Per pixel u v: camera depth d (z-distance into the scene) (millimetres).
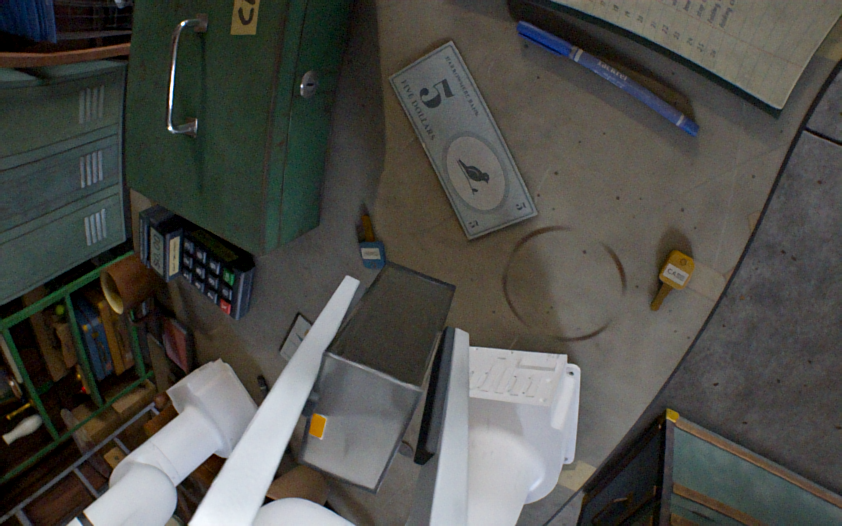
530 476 346
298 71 327
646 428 1180
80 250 1692
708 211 286
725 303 945
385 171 401
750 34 210
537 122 325
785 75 209
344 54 373
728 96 246
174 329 671
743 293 911
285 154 361
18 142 1185
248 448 53
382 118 382
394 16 338
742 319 932
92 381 2002
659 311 334
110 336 2131
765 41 207
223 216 388
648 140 291
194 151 376
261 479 50
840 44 198
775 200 792
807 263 794
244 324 589
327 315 80
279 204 380
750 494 866
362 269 457
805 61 200
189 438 573
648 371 357
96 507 362
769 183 252
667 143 284
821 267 778
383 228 426
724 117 253
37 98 1184
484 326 418
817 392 873
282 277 516
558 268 363
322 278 487
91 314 2019
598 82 291
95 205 1693
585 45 284
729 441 1034
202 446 586
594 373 383
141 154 420
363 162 408
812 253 780
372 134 393
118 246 2198
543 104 317
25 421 1692
